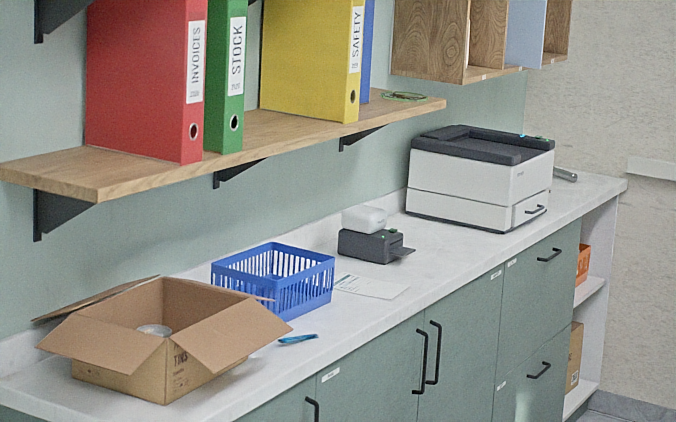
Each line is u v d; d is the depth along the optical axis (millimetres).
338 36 3233
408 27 4013
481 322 3859
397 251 3651
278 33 3322
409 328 3378
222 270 3109
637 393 5198
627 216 5107
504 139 4379
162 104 2647
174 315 2918
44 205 2665
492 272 3880
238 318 2703
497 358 4036
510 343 4127
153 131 2670
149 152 2684
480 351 3888
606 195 4834
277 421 2804
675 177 4939
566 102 5165
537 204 4269
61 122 2712
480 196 4085
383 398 3294
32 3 2580
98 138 2748
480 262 3749
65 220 2641
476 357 3865
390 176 4205
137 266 3029
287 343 2962
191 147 2668
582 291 4973
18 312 2679
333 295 3338
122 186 2467
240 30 2768
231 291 2888
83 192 2421
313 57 3280
